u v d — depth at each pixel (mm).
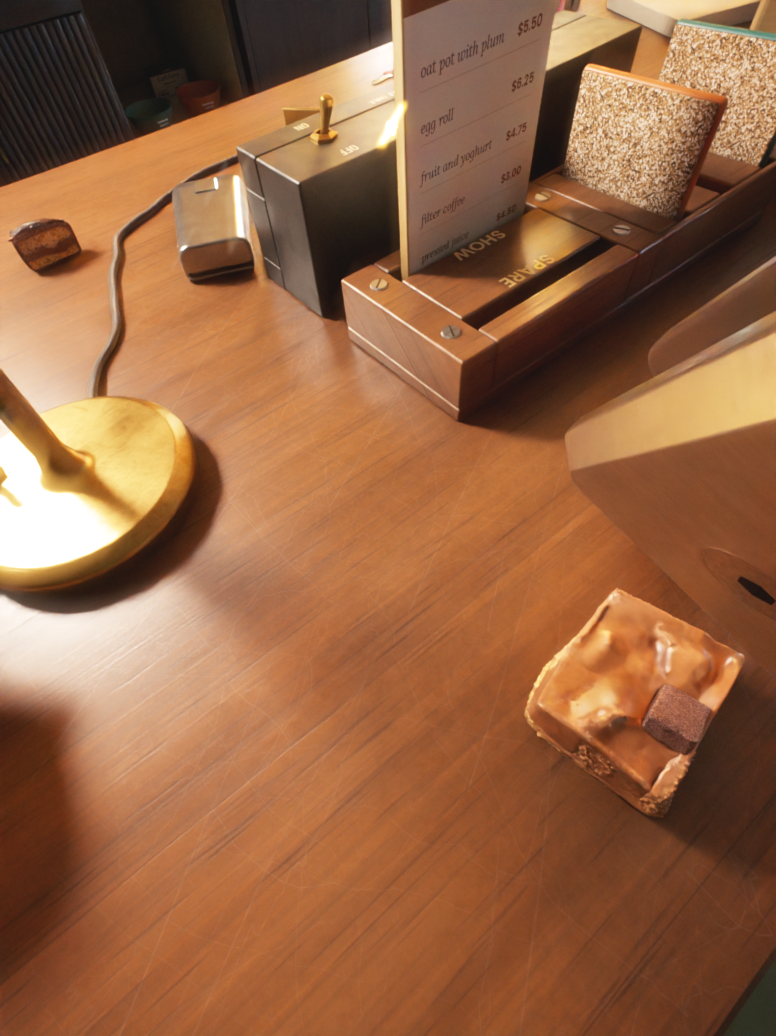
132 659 253
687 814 201
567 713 199
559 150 430
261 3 1606
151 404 326
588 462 53
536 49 291
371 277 335
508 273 326
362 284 332
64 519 277
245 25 1613
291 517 292
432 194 306
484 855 198
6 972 192
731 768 208
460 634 247
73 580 264
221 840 208
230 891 199
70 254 465
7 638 265
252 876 201
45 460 276
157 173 548
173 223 487
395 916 191
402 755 220
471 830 203
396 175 350
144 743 231
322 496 298
